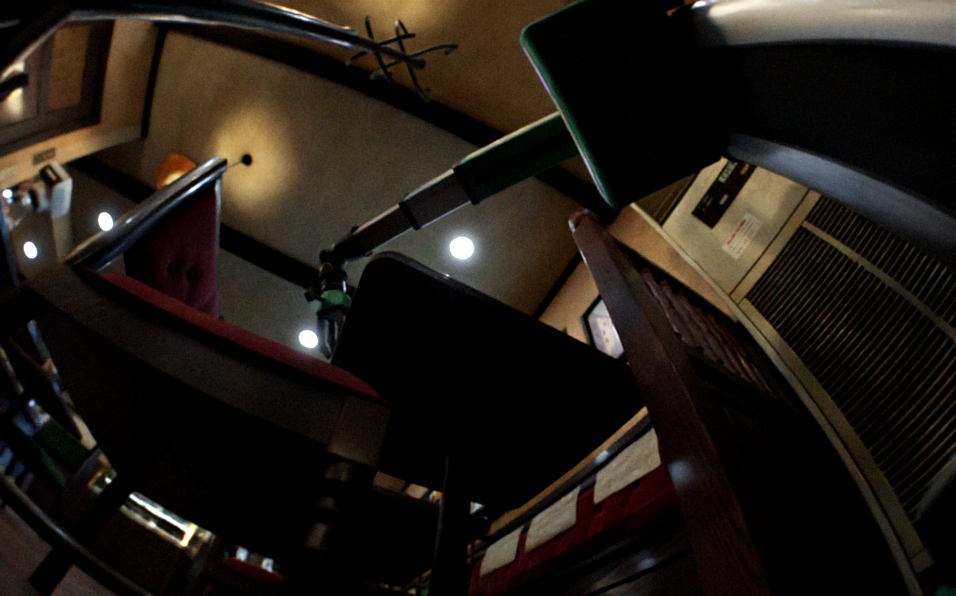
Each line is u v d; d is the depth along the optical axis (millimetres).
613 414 706
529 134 678
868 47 142
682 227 1122
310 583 181
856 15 134
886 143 178
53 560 242
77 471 1183
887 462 323
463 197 764
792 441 572
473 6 1785
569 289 2608
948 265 154
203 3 224
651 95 490
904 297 375
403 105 2031
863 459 363
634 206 1500
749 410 542
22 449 790
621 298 655
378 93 1988
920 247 187
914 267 367
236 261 2809
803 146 307
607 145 542
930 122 119
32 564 280
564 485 1610
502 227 2589
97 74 1321
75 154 1472
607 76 481
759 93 336
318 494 248
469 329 604
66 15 95
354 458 271
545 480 845
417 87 1128
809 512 380
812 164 306
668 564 425
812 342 559
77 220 2546
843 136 232
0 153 809
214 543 921
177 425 286
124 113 1780
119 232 339
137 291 297
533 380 660
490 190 745
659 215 1328
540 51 470
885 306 415
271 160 2338
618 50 457
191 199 536
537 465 809
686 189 1199
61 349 249
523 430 720
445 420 713
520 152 699
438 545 506
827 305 549
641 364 525
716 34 344
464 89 2084
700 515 310
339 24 1834
